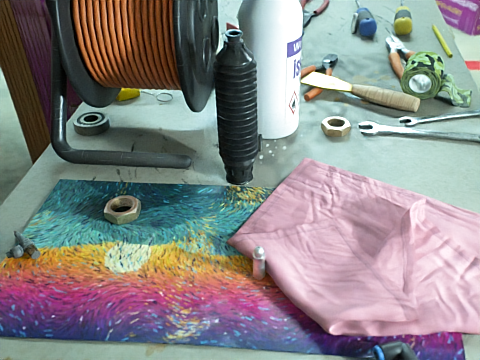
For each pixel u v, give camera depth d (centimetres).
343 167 67.5
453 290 50.7
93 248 55.9
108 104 73.6
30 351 46.4
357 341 46.4
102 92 71.3
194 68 64.5
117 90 76.7
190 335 47.0
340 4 117.0
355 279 50.6
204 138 73.4
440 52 95.5
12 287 51.9
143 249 55.6
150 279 52.2
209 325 47.8
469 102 80.0
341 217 59.3
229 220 59.1
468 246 55.7
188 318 48.4
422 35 101.9
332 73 89.6
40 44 154.6
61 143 67.7
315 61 93.6
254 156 62.5
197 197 62.5
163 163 66.6
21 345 47.0
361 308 46.7
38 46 155.2
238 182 64.5
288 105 70.3
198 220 59.2
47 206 61.6
